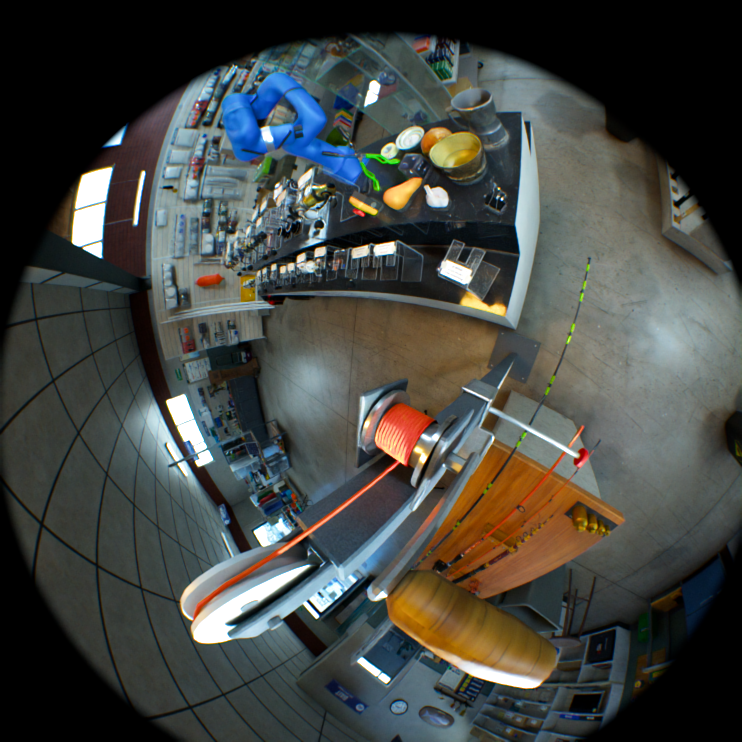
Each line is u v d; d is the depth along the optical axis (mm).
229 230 1933
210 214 1569
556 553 460
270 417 5418
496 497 598
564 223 504
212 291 2464
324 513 99
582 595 927
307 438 3845
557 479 432
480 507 657
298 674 1545
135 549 800
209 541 3170
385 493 117
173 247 1403
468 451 397
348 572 91
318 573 73
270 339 3612
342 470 3274
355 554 83
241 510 6715
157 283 1575
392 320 1632
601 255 449
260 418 5885
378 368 1946
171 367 3396
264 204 485
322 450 3538
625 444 670
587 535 368
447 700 1058
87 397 702
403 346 1661
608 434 758
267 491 5839
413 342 1582
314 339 2520
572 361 836
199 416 4555
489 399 263
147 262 1711
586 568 923
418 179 275
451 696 1122
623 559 635
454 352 1380
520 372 1094
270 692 706
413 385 1741
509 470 539
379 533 95
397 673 1653
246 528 6124
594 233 408
